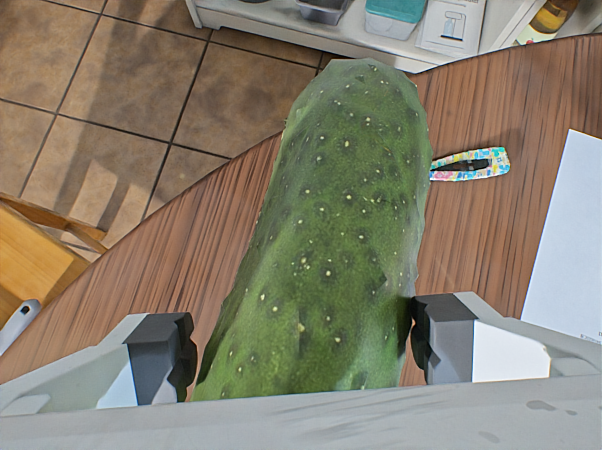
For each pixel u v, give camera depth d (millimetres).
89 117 1045
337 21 988
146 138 1037
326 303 78
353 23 1014
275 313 78
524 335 69
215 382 80
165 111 1052
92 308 212
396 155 97
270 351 75
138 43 1095
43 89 1061
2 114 1044
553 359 61
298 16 1017
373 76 108
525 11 778
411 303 95
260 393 72
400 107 105
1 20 1105
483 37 971
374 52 1025
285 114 1055
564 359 60
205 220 223
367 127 98
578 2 840
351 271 82
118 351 75
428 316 82
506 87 244
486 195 228
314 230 86
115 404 75
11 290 506
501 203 227
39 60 1080
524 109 241
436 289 216
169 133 1039
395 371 86
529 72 246
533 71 246
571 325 213
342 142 96
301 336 74
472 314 80
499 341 74
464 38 991
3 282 508
